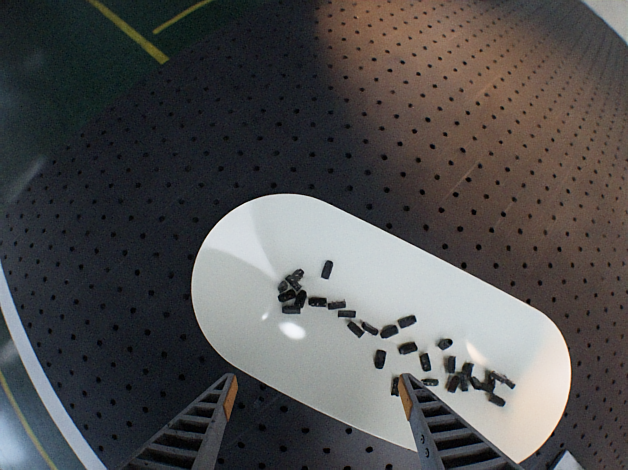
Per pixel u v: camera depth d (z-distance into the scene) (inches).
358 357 8.65
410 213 10.94
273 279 9.52
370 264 9.07
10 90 55.28
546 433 7.03
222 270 8.83
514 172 11.61
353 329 9.04
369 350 8.88
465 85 12.96
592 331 9.60
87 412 8.47
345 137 11.84
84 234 10.49
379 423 7.43
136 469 3.34
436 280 8.74
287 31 13.76
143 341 9.42
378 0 14.87
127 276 10.07
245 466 8.30
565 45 15.05
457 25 14.48
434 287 8.78
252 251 9.25
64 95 52.78
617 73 15.02
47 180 11.21
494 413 8.05
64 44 59.16
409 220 10.86
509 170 11.67
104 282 9.97
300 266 9.51
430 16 14.59
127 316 9.64
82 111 51.04
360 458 8.46
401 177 11.37
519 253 10.56
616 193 11.59
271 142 11.71
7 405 33.01
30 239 10.36
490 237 10.73
